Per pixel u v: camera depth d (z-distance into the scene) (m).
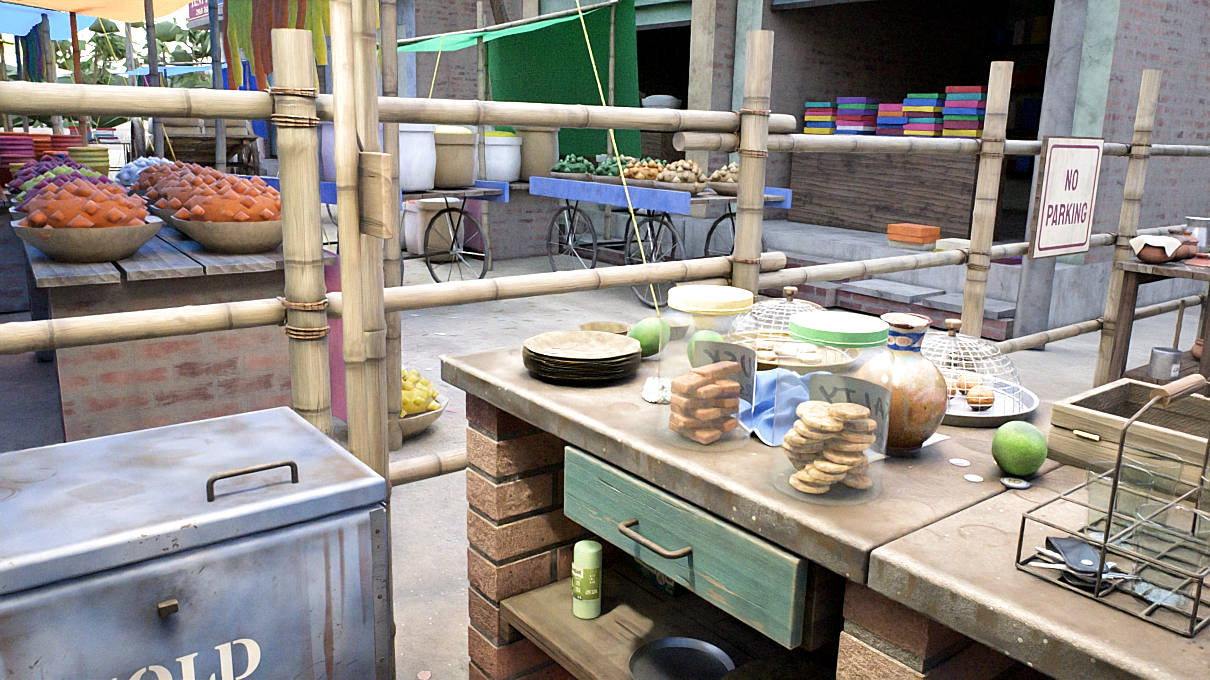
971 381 1.440
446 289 2.040
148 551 1.167
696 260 2.533
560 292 2.244
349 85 1.467
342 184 1.497
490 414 1.581
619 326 1.778
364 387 1.587
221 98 1.665
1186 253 3.790
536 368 1.475
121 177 4.826
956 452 1.202
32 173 4.141
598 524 1.283
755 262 2.546
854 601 0.991
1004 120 3.222
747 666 1.356
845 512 1.001
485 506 1.634
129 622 1.169
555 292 2.234
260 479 1.345
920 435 1.148
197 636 1.229
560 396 1.403
